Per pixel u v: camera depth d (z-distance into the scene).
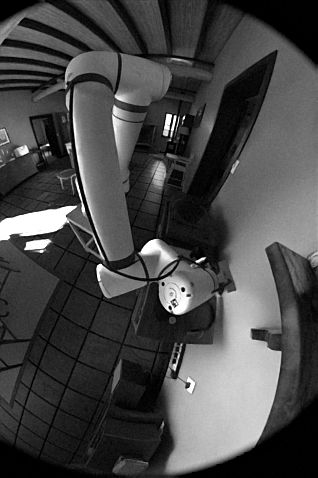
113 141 0.166
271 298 0.197
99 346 0.686
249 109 0.972
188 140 2.679
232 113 0.659
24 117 1.575
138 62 0.082
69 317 0.818
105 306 0.941
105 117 0.138
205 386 0.183
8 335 0.488
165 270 0.249
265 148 0.279
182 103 2.758
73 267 1.159
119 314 0.905
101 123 0.137
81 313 0.865
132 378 0.378
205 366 0.285
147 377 0.508
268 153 0.267
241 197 0.526
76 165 0.130
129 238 0.234
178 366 0.437
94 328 0.792
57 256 1.216
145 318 0.431
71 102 0.093
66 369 0.473
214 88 0.701
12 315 0.648
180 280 0.193
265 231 0.318
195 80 1.255
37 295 0.877
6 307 0.674
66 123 3.060
